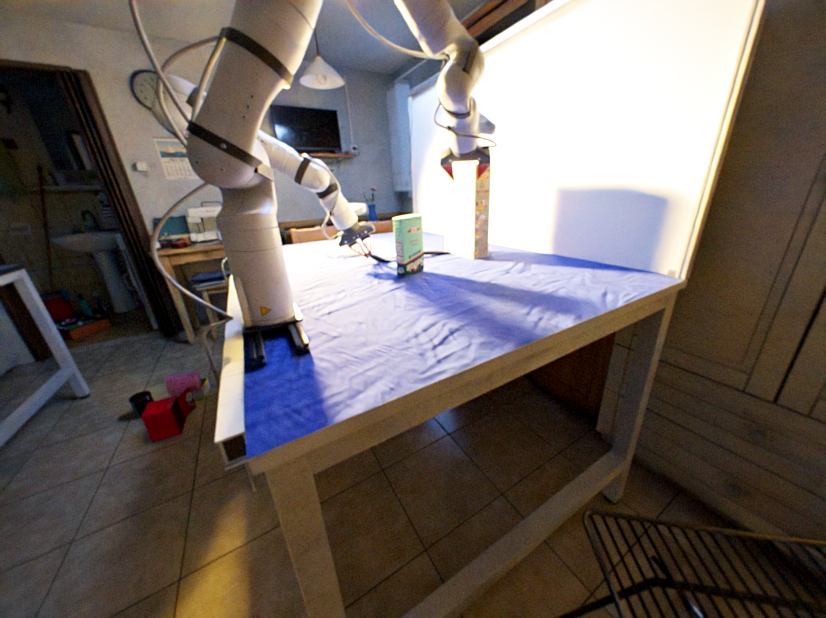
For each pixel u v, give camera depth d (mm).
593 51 837
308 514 372
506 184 1203
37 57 1846
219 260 2610
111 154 2035
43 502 1157
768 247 731
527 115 1056
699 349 891
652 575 855
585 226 961
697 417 934
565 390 1437
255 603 837
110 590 884
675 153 731
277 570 907
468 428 1395
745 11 596
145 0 1690
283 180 2690
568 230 1014
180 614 825
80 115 1932
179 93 650
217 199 2484
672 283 731
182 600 853
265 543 978
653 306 727
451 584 678
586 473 916
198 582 890
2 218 2734
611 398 1160
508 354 472
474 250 1051
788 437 776
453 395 448
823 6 603
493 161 1236
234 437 343
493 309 632
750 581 835
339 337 543
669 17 690
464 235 1077
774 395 777
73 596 877
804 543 519
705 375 890
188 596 860
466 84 557
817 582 473
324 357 480
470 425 1412
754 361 798
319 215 2930
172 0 1699
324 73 1788
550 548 928
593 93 859
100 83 1998
